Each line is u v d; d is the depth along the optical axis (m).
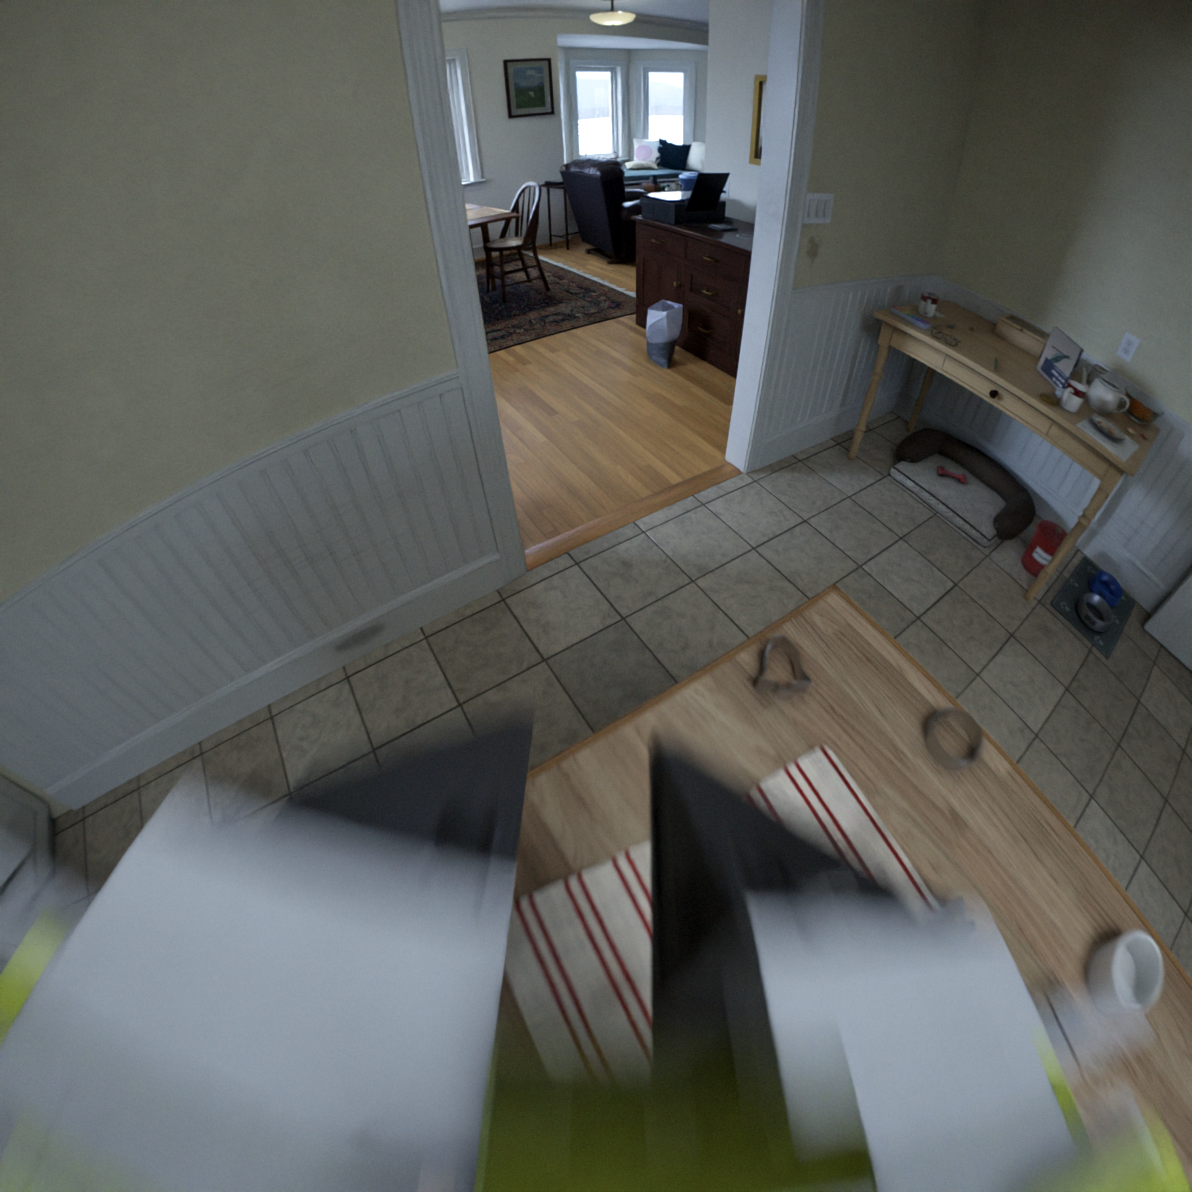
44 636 0.990
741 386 2.056
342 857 0.052
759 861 0.074
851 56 1.042
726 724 0.581
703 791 0.093
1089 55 0.786
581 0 2.814
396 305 1.083
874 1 0.890
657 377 2.908
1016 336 1.694
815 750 0.551
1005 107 1.231
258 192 0.738
